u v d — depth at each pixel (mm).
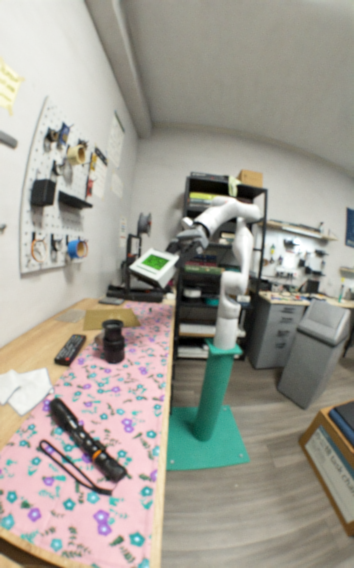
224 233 1777
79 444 199
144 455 216
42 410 254
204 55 647
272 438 882
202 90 1045
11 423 199
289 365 1270
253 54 558
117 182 1361
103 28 315
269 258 1983
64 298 834
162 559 242
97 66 512
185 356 1831
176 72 843
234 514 441
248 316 2028
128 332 654
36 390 289
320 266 1992
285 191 1812
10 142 308
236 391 1387
